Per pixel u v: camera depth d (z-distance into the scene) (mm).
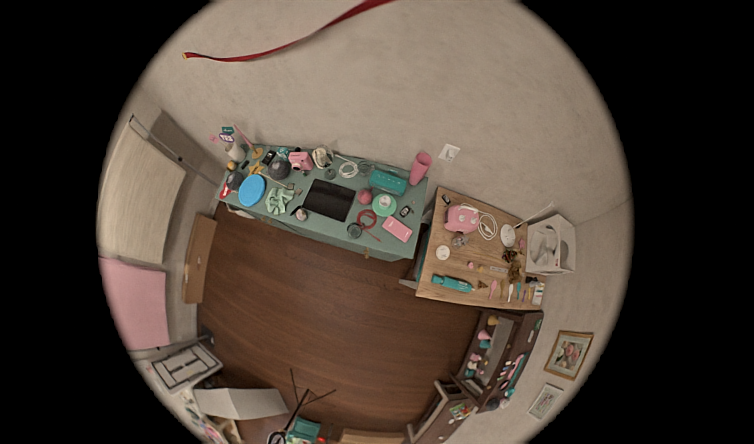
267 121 800
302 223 897
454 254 909
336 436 1074
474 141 592
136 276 414
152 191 609
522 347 688
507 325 1150
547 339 573
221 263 1646
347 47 355
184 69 244
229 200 939
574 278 534
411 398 1274
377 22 249
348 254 1672
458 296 855
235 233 1729
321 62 424
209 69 343
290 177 960
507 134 466
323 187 932
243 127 869
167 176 754
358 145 889
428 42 278
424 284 877
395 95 523
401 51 338
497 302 830
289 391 1290
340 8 204
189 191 1286
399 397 1286
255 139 1006
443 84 408
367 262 1654
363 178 949
